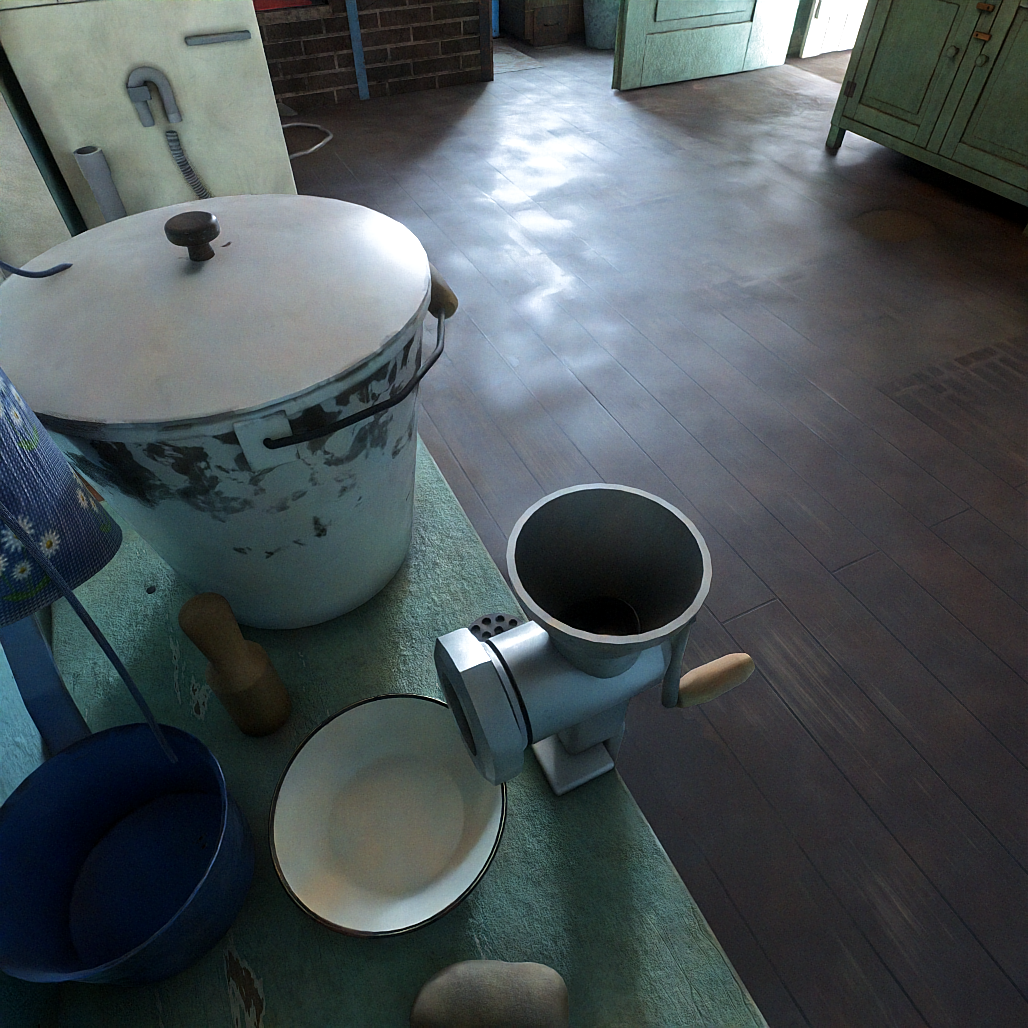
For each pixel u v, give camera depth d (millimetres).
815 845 905
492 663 370
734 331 1761
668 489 1367
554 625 312
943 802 942
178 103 1306
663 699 525
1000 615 1154
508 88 3212
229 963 399
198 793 464
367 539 511
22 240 1292
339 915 390
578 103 3052
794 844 906
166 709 511
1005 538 1273
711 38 3178
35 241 1303
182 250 429
